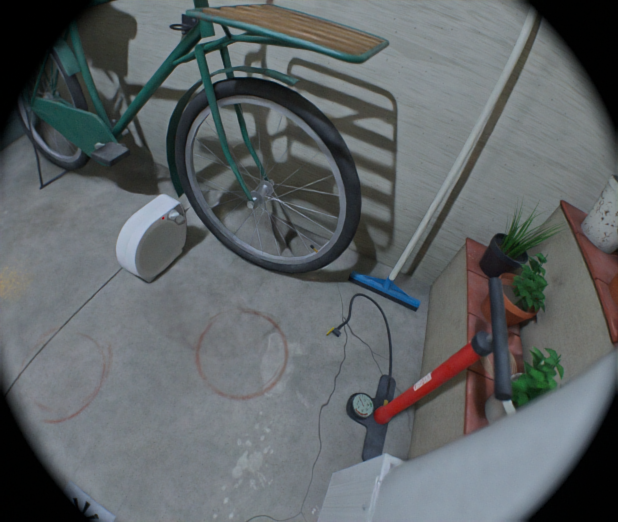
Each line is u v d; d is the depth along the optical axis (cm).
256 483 69.7
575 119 70.1
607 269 64.4
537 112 73.9
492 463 22.9
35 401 67.3
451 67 76.0
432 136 90.2
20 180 116.9
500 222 99.0
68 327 83.1
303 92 96.4
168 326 91.7
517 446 21.0
